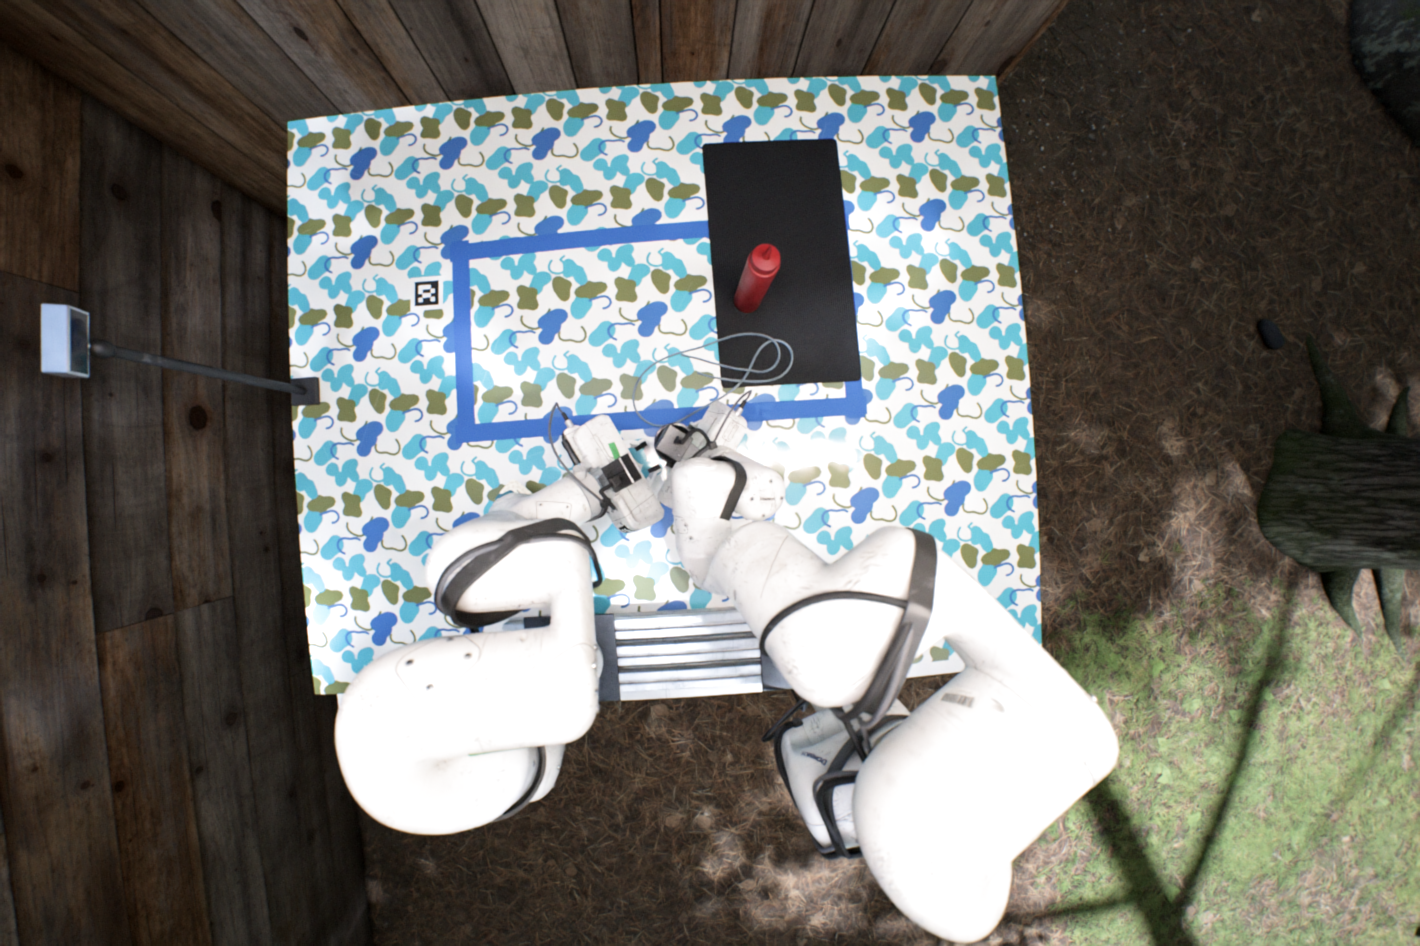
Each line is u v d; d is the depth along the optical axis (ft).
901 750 0.776
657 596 2.635
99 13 2.417
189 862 3.356
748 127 2.635
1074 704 0.686
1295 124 5.265
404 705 0.785
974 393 2.635
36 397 2.675
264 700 4.210
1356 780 5.266
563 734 0.860
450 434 2.635
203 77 2.913
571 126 2.635
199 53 2.738
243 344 4.218
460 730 0.800
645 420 2.619
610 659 2.483
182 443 3.609
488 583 1.071
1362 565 4.782
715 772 5.267
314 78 3.028
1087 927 5.264
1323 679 5.268
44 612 2.656
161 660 3.321
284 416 4.701
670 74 3.260
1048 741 0.676
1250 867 5.260
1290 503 4.993
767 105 2.635
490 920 5.263
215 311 3.924
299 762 4.551
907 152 2.635
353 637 2.635
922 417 2.635
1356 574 5.012
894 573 0.823
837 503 2.635
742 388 2.635
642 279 2.635
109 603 3.018
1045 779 0.657
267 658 4.288
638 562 2.635
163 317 3.484
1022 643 0.736
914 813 0.686
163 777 3.249
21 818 2.460
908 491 2.635
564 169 2.635
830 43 3.028
